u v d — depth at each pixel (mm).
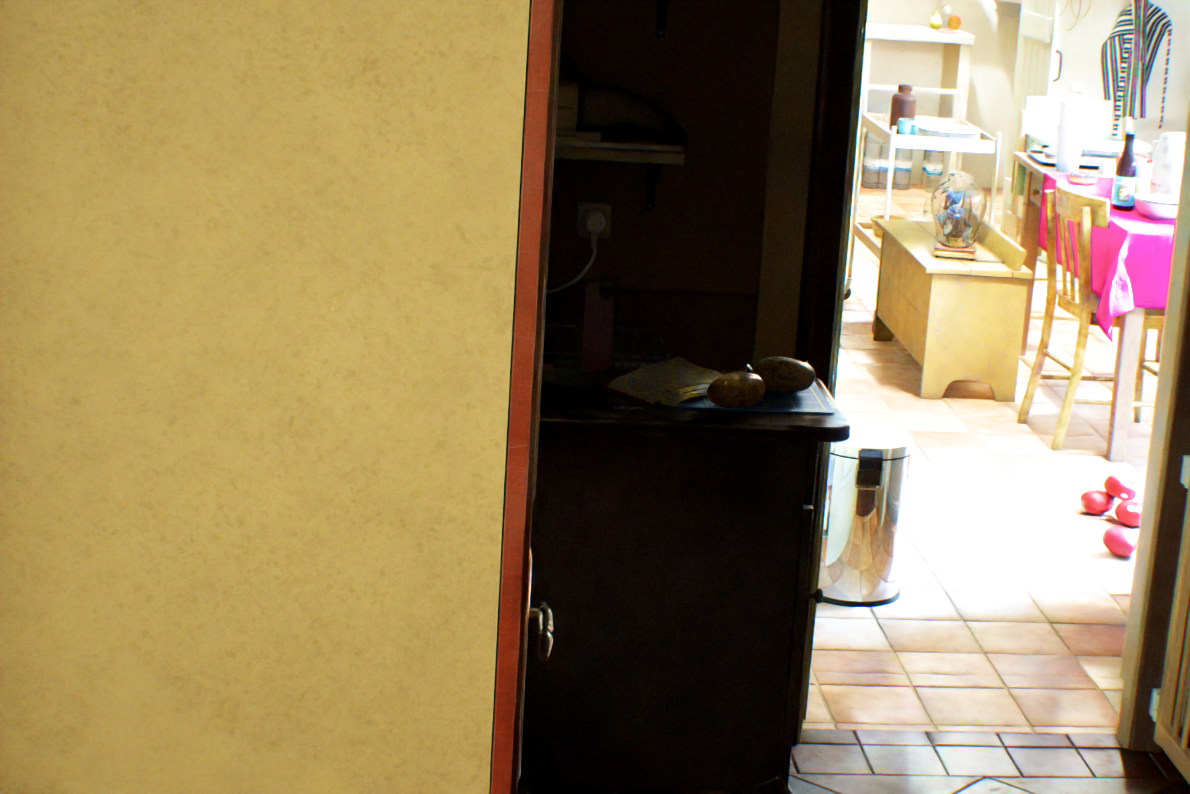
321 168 1969
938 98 12372
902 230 8306
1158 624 4788
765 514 3775
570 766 3863
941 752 4801
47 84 1932
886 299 8408
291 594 2065
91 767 2093
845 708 5016
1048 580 5958
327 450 2033
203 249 1979
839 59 4430
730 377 3757
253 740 2098
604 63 4412
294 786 2113
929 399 7779
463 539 2064
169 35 1930
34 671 2065
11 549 2034
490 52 1955
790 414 3779
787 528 3784
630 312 4542
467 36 1950
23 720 2076
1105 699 5161
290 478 2037
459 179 1981
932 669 5280
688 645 3823
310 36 1939
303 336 2006
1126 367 7049
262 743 2100
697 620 3813
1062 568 6064
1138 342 7029
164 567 2049
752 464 3751
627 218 4493
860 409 7585
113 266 1976
